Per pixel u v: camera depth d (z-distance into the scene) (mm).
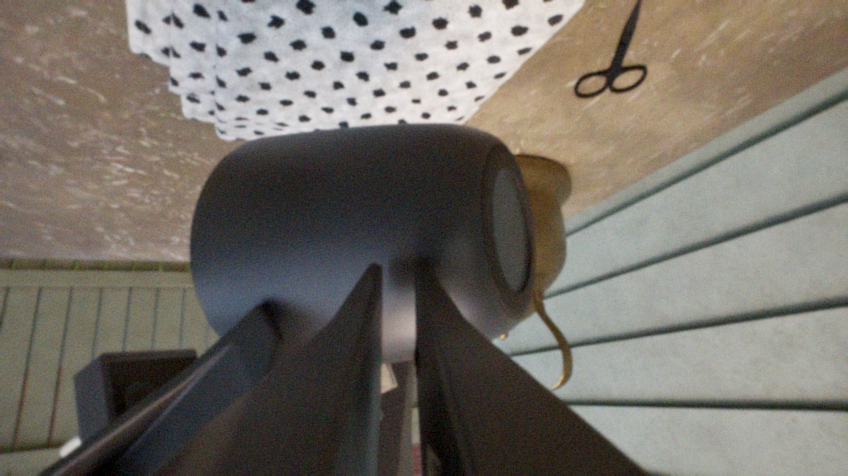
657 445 797
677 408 754
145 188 494
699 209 737
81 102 347
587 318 969
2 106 344
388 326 112
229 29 245
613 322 904
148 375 185
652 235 822
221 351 116
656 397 808
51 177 454
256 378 110
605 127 450
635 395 851
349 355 62
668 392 785
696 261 733
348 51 275
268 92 305
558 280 1067
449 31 266
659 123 452
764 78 392
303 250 111
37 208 519
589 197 632
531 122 430
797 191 610
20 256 670
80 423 174
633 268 867
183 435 116
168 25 274
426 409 76
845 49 363
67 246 646
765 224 649
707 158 733
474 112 369
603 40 330
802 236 596
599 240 939
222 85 289
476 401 53
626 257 880
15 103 342
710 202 719
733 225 690
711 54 355
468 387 56
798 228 599
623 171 557
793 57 368
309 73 291
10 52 294
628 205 883
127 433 118
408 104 332
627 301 868
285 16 245
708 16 315
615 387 894
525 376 58
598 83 379
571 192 609
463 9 250
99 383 172
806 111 605
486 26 262
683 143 498
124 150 417
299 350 63
